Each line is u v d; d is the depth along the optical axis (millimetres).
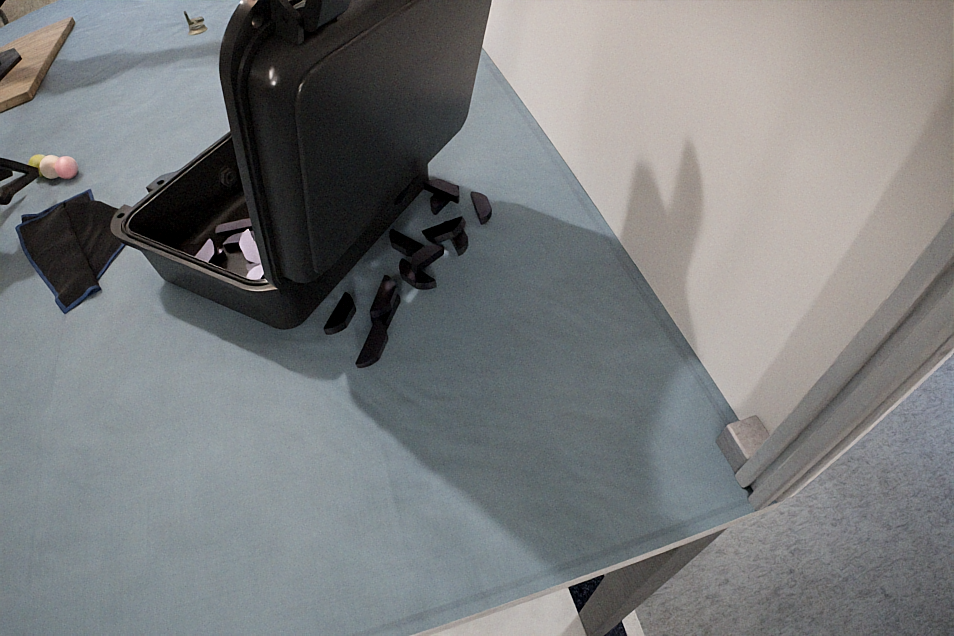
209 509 373
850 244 269
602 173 524
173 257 422
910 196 227
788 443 325
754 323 366
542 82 599
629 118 446
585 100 513
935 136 206
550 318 473
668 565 512
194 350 453
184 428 410
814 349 317
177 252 424
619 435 408
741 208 346
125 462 393
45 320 475
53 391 429
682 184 402
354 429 410
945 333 203
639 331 465
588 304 483
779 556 1229
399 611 336
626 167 475
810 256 299
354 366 444
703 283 412
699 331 436
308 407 421
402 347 455
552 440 405
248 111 253
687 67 353
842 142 254
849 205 263
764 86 293
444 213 553
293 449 401
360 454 398
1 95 732
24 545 352
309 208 320
